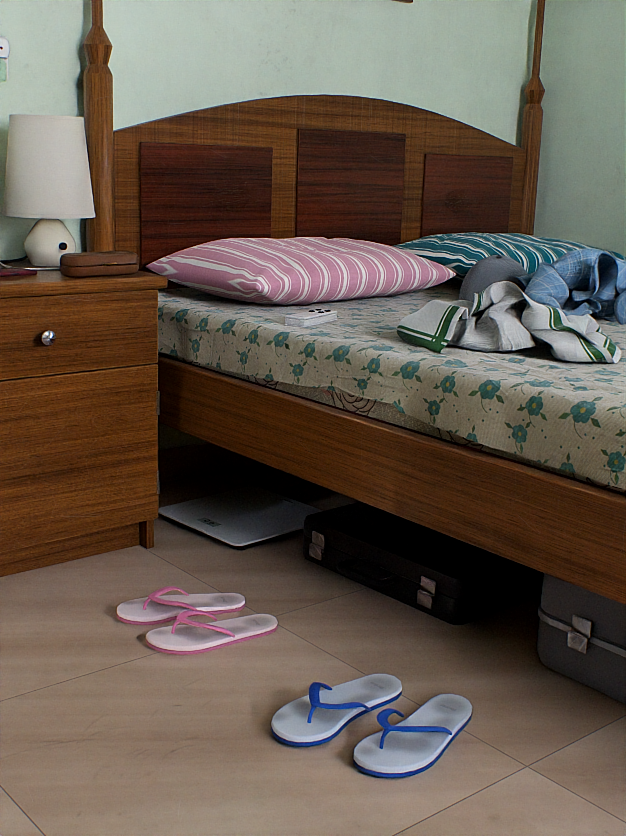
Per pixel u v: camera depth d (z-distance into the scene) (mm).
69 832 1304
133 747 1495
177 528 2376
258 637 1850
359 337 1930
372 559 2046
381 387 1756
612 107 3124
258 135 2615
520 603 2030
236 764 1462
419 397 1697
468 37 3092
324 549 2150
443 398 1654
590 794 1419
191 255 2336
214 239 2586
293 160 2699
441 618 1931
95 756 1470
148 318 2110
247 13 2598
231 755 1483
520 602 2035
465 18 3069
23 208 2131
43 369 1987
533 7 3242
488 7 3120
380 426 1747
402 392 1726
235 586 2066
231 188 2588
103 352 2061
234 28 2582
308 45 2733
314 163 2735
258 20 2622
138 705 1609
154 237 2478
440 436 1684
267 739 1527
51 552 2134
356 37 2828
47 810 1346
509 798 1404
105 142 2336
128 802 1368
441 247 2735
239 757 1479
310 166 2729
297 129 2688
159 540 2298
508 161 3207
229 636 1815
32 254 2196
